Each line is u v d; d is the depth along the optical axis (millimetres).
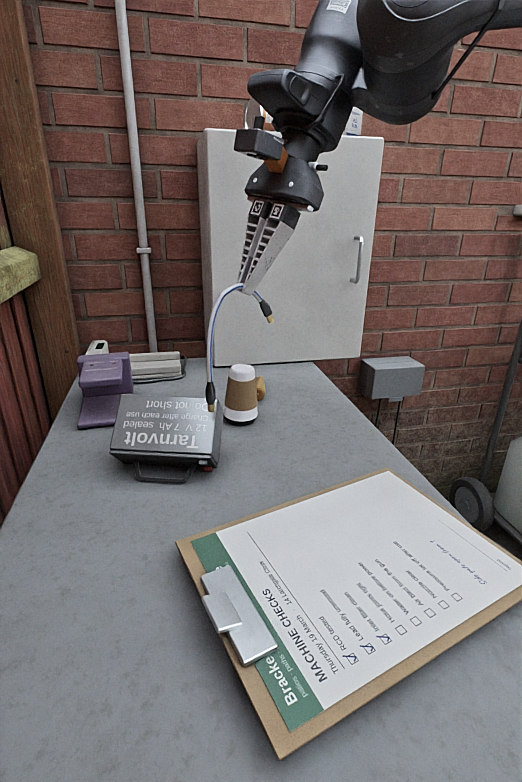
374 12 393
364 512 514
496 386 1555
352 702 317
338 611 387
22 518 539
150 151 1025
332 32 473
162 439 602
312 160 524
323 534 479
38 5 880
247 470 644
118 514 548
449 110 1138
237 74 1001
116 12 886
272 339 1052
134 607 422
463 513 1583
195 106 1008
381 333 1365
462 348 1458
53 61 918
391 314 1344
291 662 343
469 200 1250
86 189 1027
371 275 1276
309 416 814
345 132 930
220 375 1007
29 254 986
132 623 405
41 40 903
